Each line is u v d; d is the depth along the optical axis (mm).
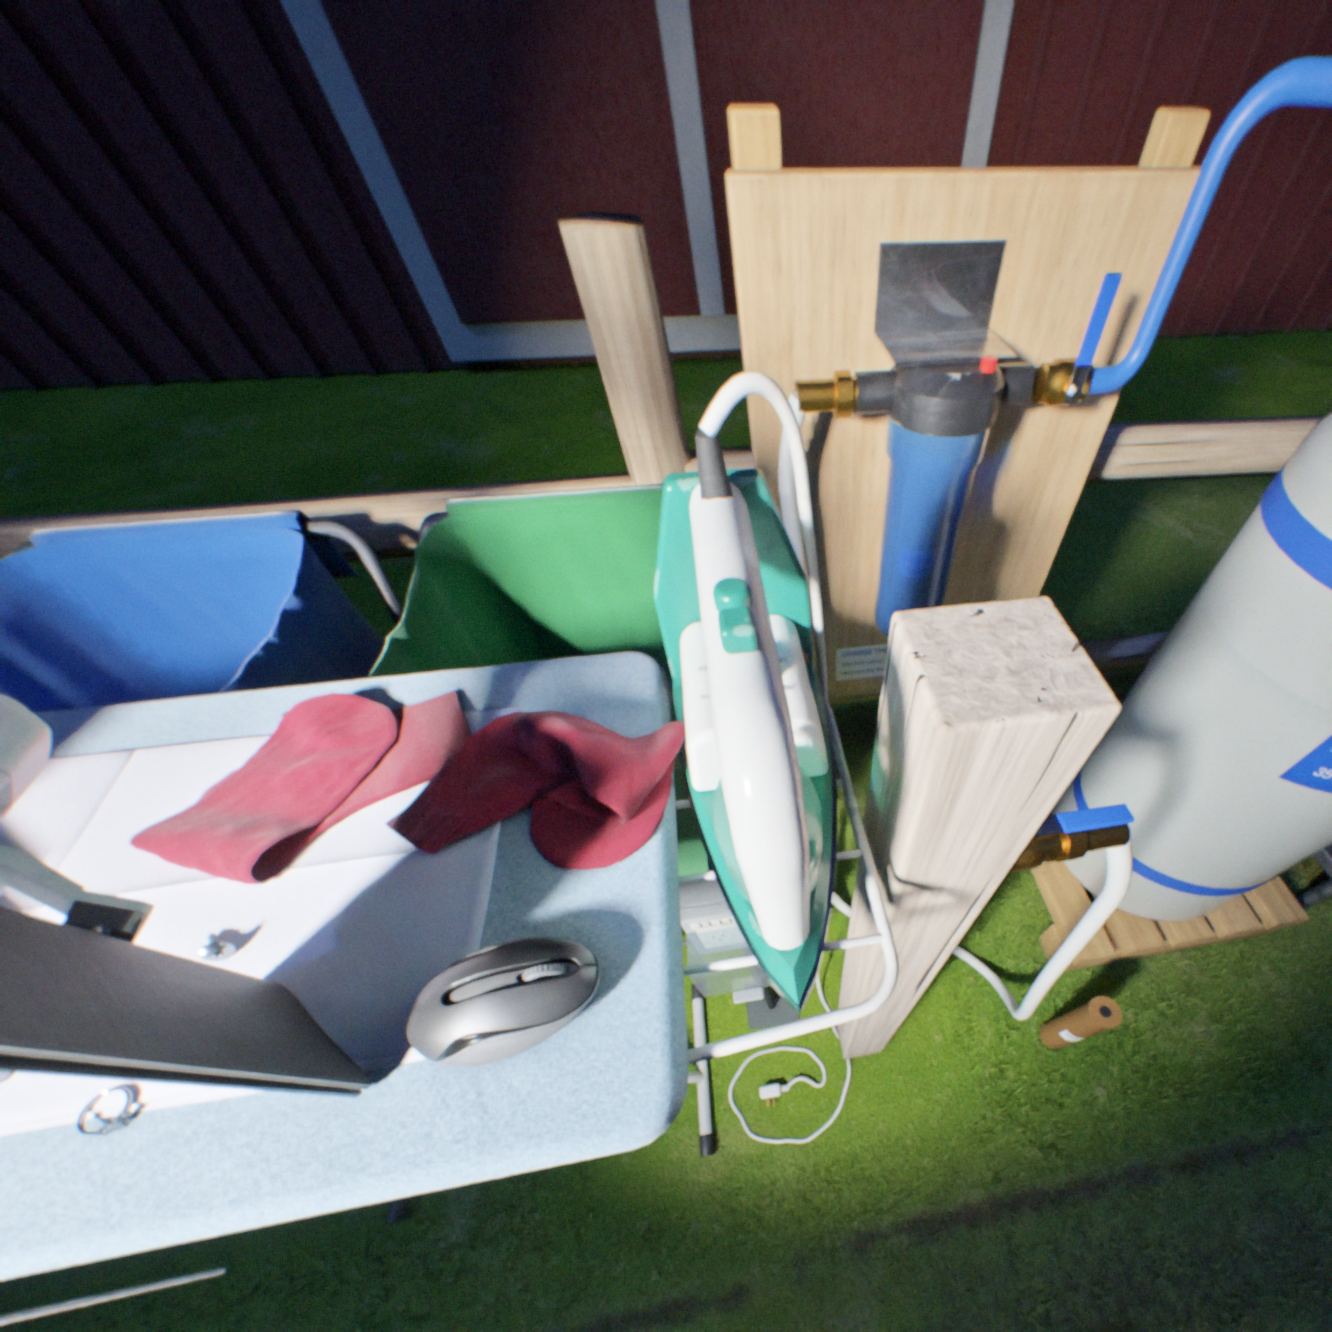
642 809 305
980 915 1249
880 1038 908
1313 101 405
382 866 285
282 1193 210
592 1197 949
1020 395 548
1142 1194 965
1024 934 1228
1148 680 865
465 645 645
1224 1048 1102
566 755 308
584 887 283
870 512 703
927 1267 905
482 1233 915
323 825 295
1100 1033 1114
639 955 264
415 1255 902
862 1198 955
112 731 335
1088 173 477
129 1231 204
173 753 325
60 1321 850
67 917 184
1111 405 644
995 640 238
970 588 835
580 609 742
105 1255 206
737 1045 260
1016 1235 921
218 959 253
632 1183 961
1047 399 557
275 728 339
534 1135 222
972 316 545
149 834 278
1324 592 574
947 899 375
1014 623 244
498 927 270
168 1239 207
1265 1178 972
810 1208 946
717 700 180
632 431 675
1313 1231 940
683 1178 966
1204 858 895
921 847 295
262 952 259
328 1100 228
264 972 254
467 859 288
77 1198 208
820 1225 933
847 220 474
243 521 597
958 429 525
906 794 274
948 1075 1066
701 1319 865
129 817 299
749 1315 868
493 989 224
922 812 262
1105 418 656
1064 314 560
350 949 261
